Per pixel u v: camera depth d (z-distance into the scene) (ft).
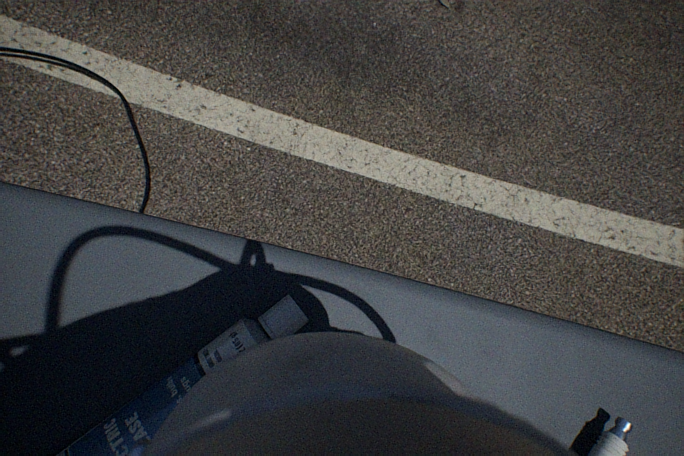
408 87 3.675
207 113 3.398
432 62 3.759
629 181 3.686
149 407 0.628
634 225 3.594
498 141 3.649
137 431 0.622
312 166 3.398
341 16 3.756
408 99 3.648
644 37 4.032
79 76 3.344
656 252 3.557
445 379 0.260
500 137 3.660
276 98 3.502
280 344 0.270
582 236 3.523
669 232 3.611
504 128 3.685
